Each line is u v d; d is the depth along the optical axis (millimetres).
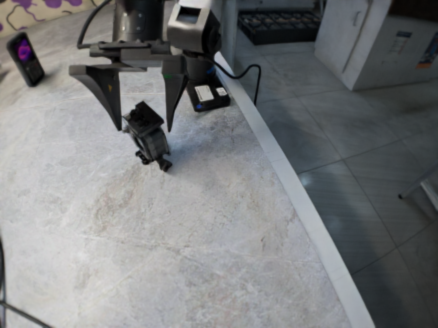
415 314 805
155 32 229
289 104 1637
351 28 1538
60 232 279
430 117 1671
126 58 201
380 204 1176
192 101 425
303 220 309
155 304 237
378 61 1588
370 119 1592
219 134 393
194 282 256
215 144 380
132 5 209
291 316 233
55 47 591
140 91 457
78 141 376
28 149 361
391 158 1377
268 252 280
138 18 213
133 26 214
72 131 389
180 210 311
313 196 1206
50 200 306
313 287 252
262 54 2043
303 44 2225
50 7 712
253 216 309
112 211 304
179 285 253
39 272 243
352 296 245
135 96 447
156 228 294
